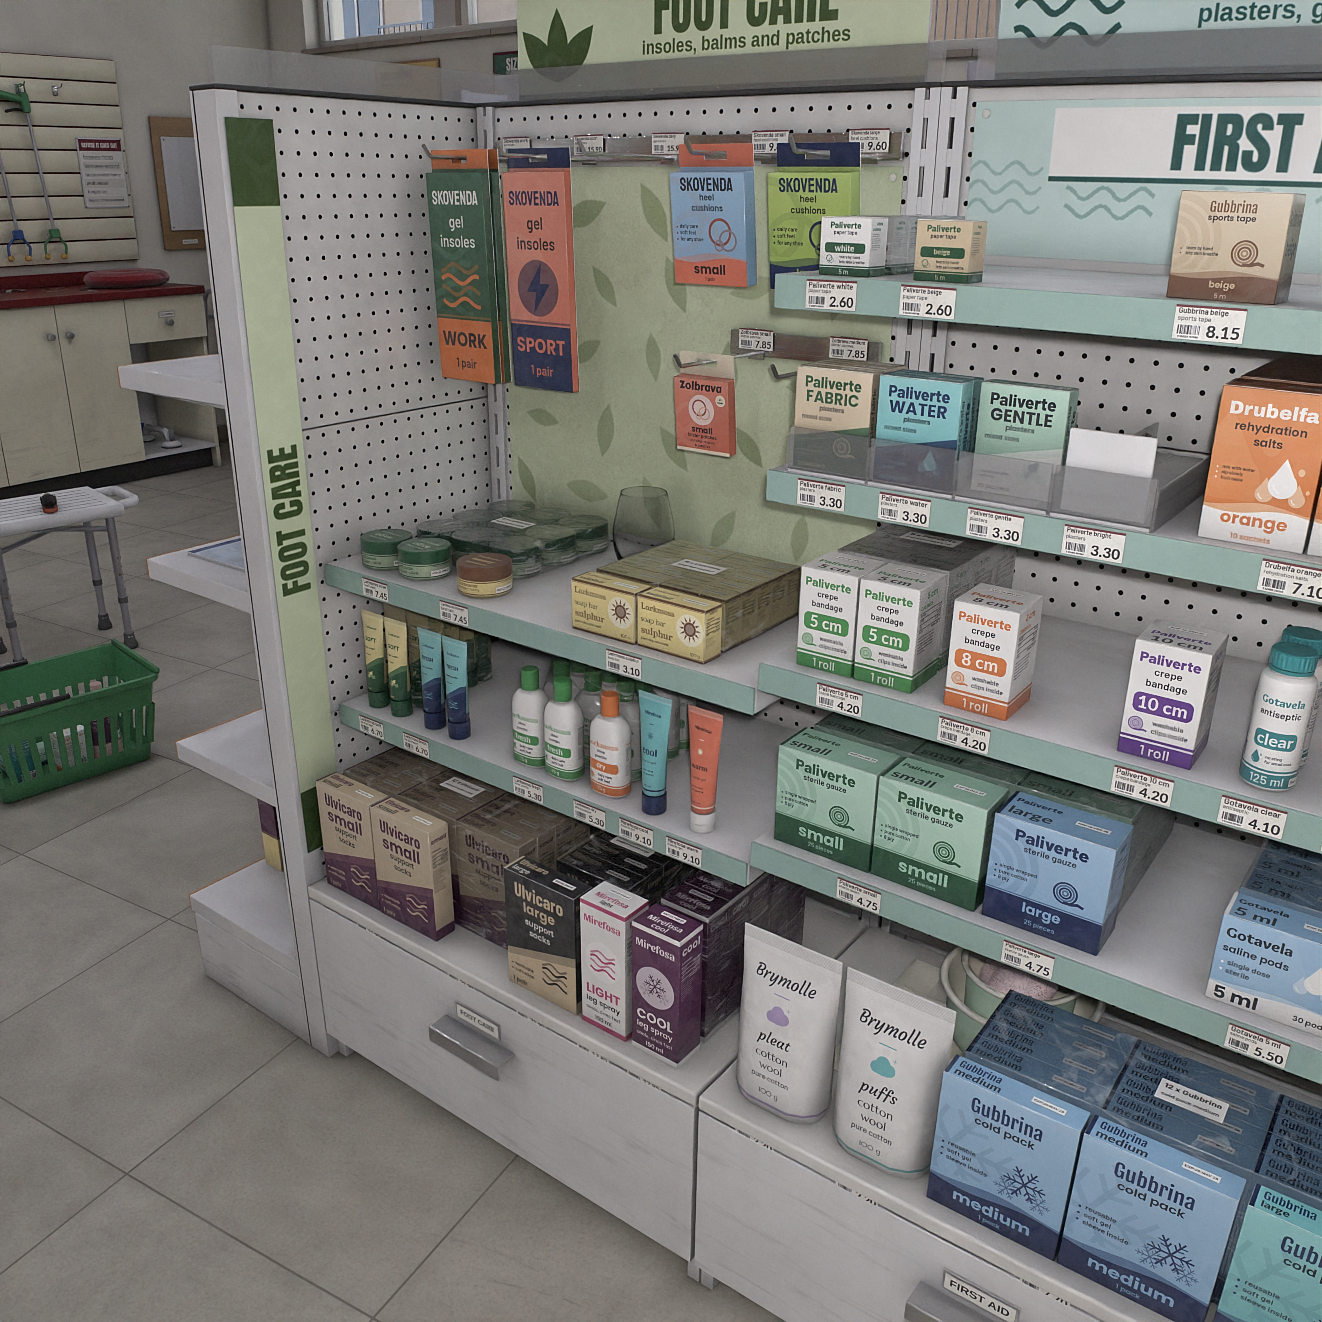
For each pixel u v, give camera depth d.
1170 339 0.862
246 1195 1.553
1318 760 0.991
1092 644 1.246
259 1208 1.533
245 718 1.893
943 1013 1.133
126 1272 1.432
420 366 1.648
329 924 1.683
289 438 1.493
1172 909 1.148
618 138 1.483
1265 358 1.121
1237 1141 1.023
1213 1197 0.973
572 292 1.477
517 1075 1.507
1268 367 0.961
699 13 1.415
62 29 5.073
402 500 1.679
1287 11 1.056
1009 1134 1.085
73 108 5.177
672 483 1.604
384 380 1.602
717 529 1.581
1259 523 0.882
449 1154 1.630
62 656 2.769
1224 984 1.007
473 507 1.798
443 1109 1.712
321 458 1.547
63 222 5.266
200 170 1.357
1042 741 1.023
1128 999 1.044
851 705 1.132
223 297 1.401
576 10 1.519
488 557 1.481
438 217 1.546
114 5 5.228
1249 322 0.827
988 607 1.038
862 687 1.130
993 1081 1.097
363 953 1.649
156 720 2.953
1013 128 1.198
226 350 1.428
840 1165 1.211
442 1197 1.559
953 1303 1.156
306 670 1.602
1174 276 0.867
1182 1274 1.014
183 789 2.616
